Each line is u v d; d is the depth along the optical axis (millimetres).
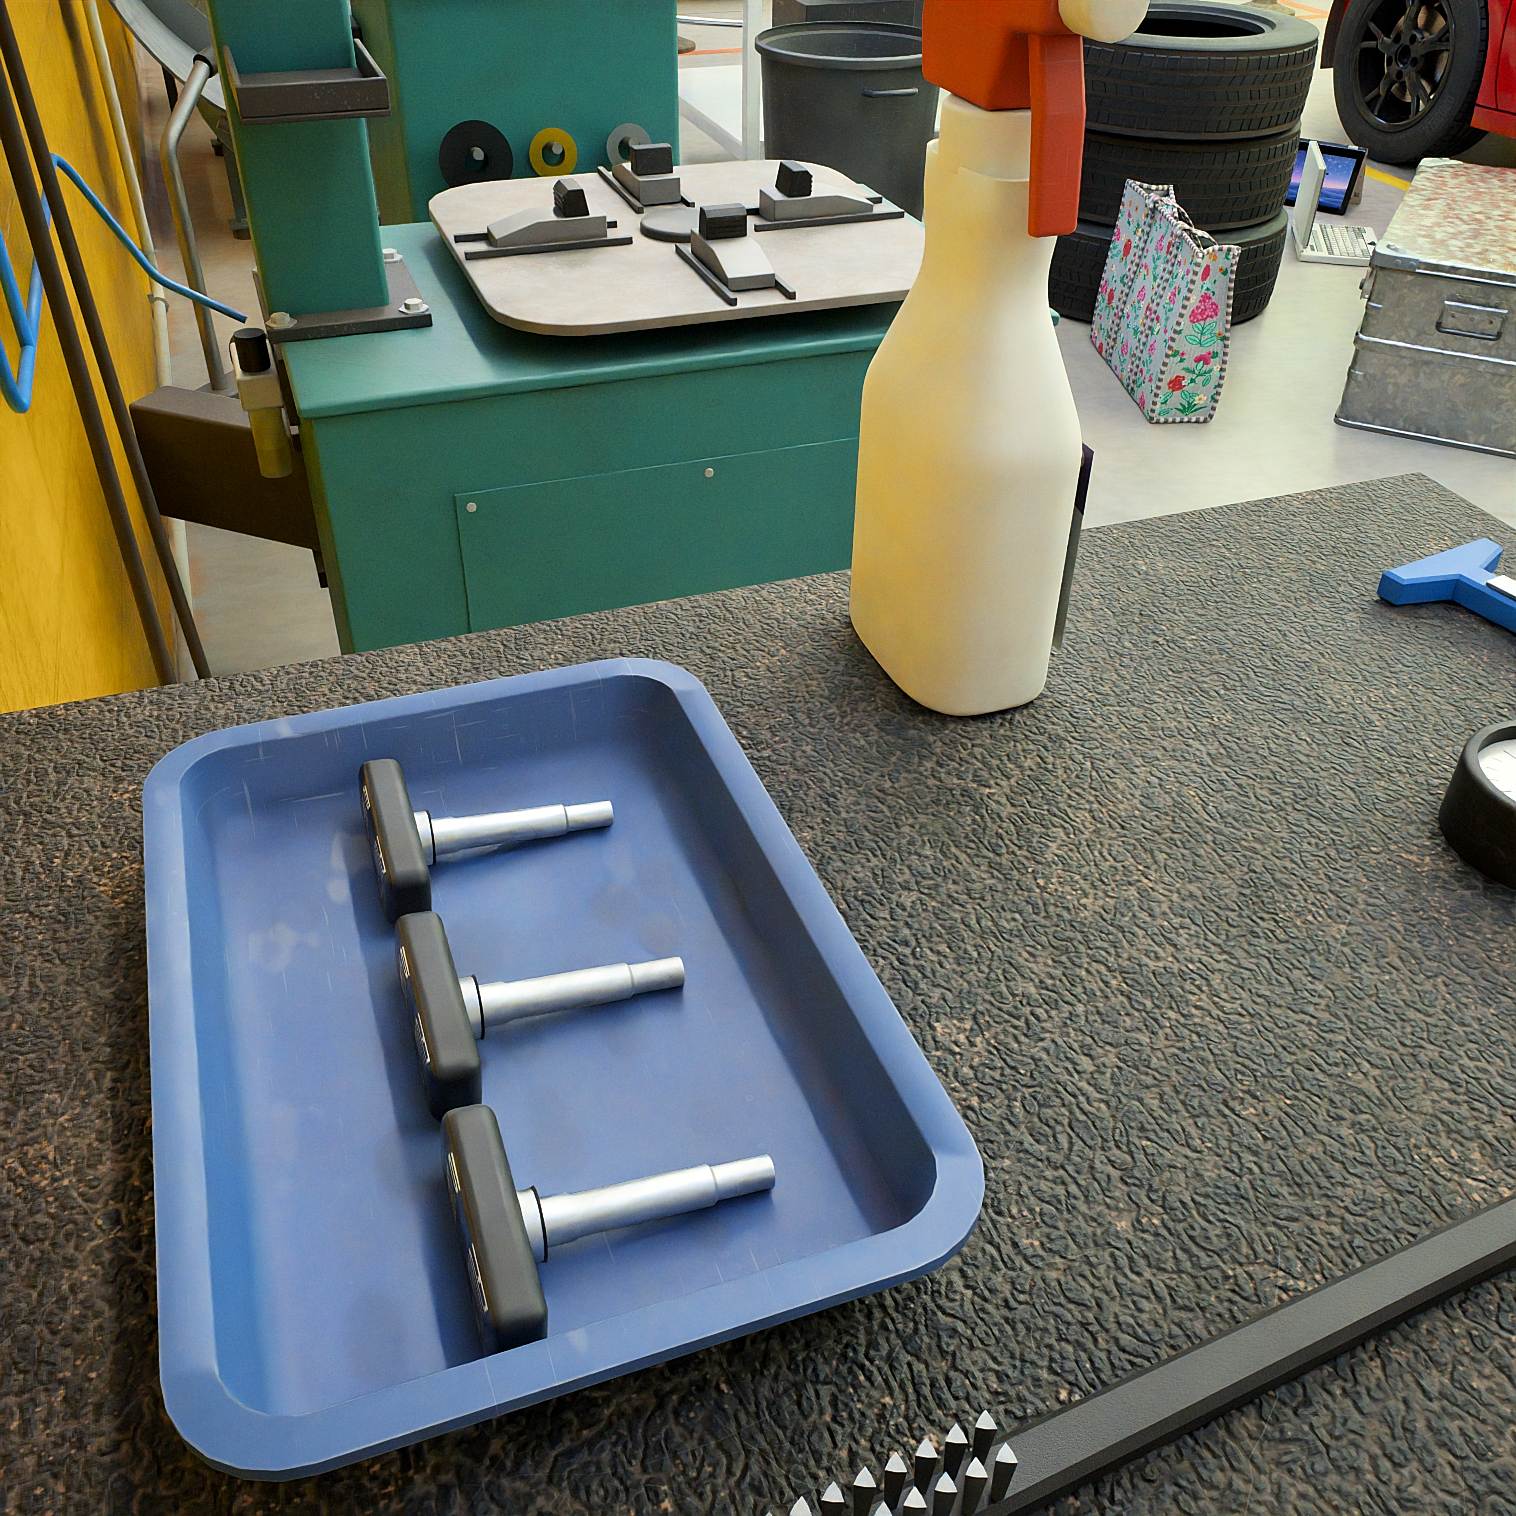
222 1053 354
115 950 400
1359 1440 291
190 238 1935
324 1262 318
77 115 2234
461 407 1335
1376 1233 331
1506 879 428
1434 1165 347
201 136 4687
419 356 1373
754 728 490
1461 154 4707
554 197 1520
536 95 2173
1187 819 453
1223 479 2712
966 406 436
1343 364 3193
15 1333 307
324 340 1404
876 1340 308
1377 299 2767
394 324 1424
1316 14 6805
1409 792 466
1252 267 3293
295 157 1339
